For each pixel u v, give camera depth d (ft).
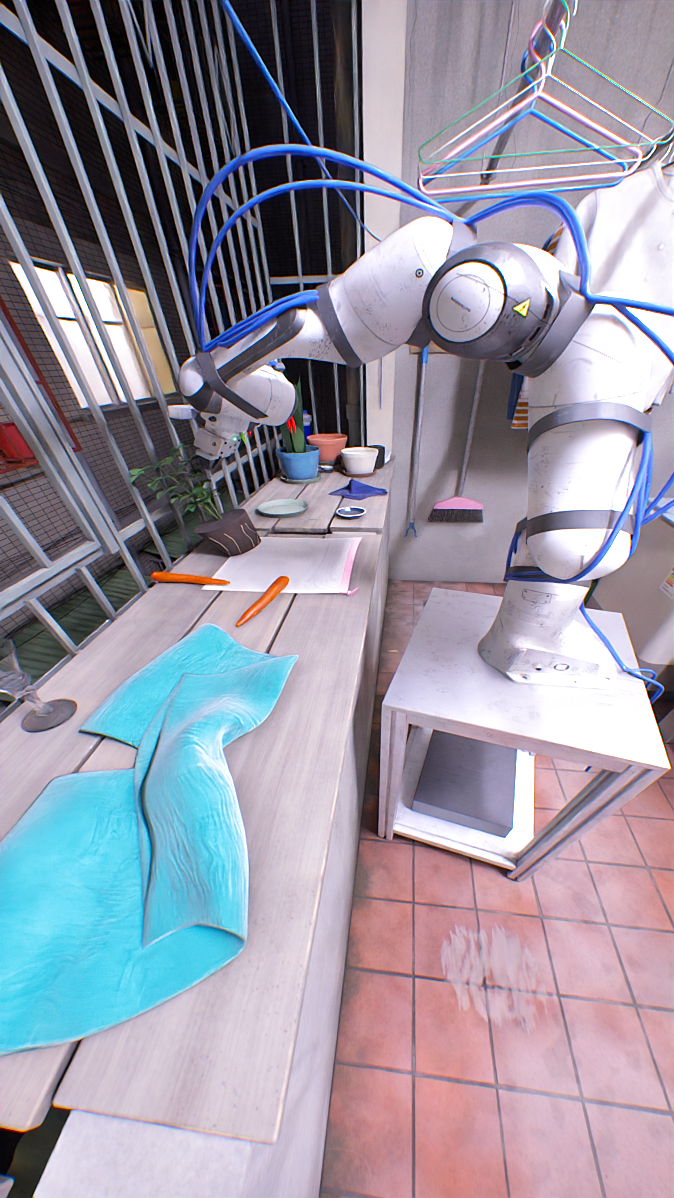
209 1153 0.827
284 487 4.810
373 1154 2.330
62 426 9.989
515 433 5.960
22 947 1.006
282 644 2.188
